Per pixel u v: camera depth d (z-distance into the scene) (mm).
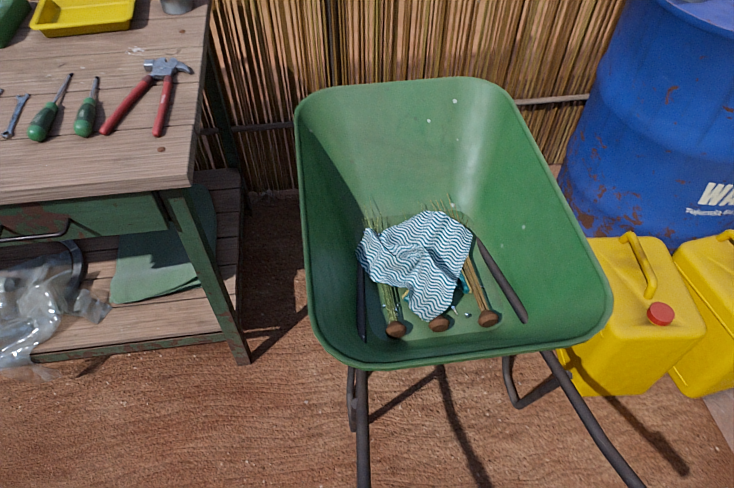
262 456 1358
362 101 1436
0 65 1095
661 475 1327
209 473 1331
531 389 1474
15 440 1387
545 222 1190
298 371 1510
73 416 1426
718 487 1308
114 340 1328
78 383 1487
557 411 1432
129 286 1382
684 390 1439
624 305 1228
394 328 1167
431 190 1467
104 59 1109
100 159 906
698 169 1281
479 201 1443
